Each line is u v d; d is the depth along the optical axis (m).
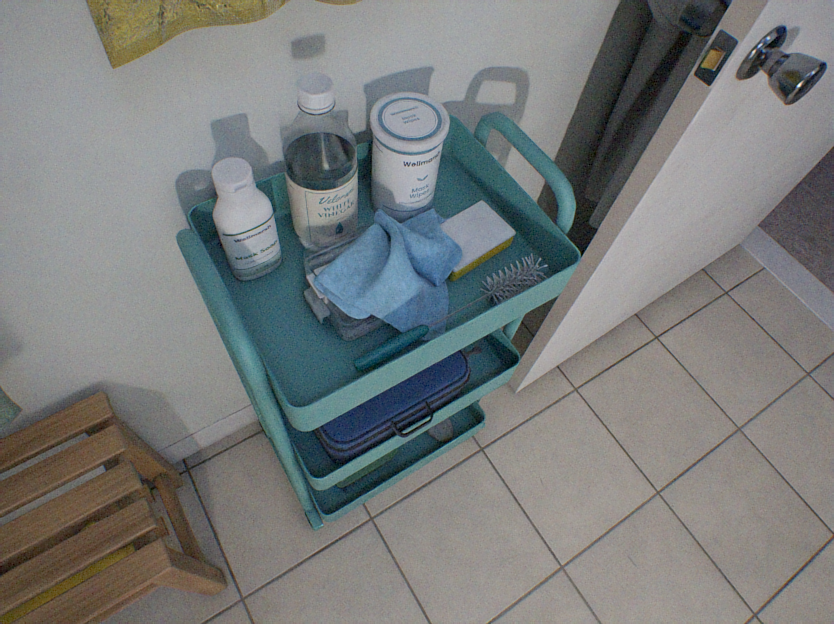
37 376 0.776
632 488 1.287
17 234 0.585
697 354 1.495
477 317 0.607
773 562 1.223
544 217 0.698
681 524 1.252
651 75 0.933
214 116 0.608
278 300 0.679
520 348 1.460
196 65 0.550
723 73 0.587
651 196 0.775
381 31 0.643
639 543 1.223
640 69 0.939
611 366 1.454
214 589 1.050
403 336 0.634
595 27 0.860
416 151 0.641
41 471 0.779
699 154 0.756
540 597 1.150
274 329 0.658
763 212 1.509
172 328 0.864
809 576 1.213
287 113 0.661
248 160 0.684
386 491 1.239
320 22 0.590
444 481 1.261
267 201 0.611
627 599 1.161
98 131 0.547
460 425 1.222
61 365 0.786
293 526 1.184
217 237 0.718
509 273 0.702
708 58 0.584
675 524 1.251
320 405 0.550
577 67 0.918
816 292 1.639
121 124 0.555
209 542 1.154
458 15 0.688
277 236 0.662
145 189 0.633
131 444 0.933
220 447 1.260
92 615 0.695
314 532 1.182
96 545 0.735
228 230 0.600
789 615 1.168
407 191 0.698
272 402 0.608
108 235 0.654
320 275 0.606
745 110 0.727
